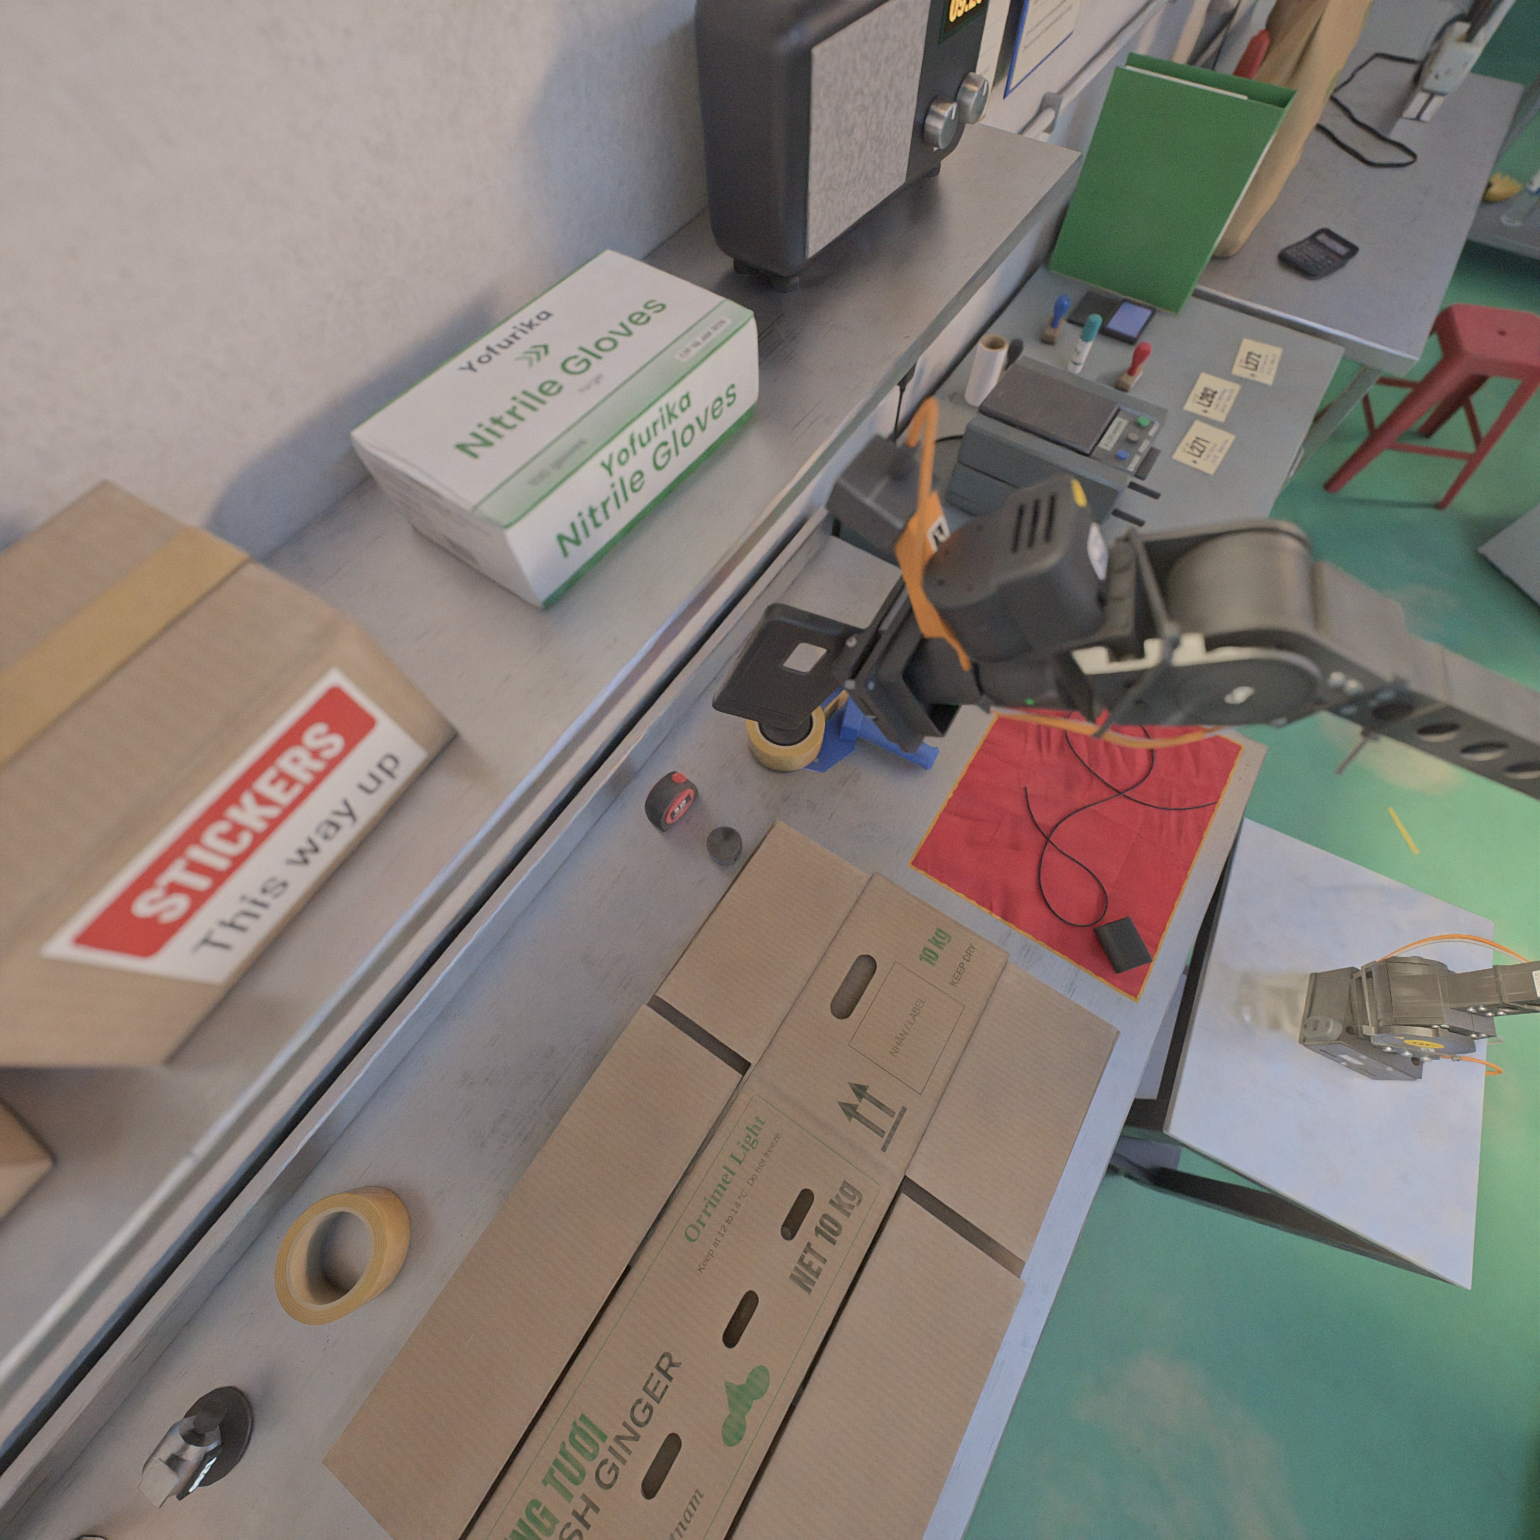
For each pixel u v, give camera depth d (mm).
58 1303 250
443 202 390
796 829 887
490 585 392
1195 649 275
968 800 903
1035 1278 681
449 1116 746
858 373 471
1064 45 1019
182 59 277
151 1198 263
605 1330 646
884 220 552
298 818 284
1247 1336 1329
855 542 1194
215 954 279
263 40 295
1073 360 1256
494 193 412
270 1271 687
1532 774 322
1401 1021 672
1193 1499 1229
